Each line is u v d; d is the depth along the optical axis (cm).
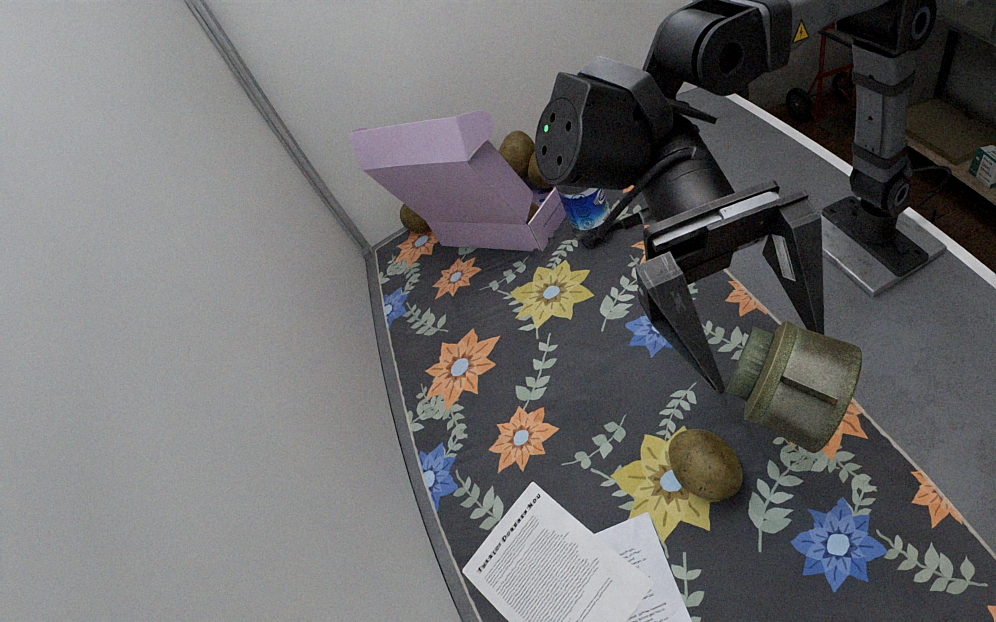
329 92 51.1
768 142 91.3
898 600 49.7
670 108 28.1
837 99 267.1
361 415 48.6
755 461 57.4
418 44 57.0
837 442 59.0
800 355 30.7
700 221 30.0
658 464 56.7
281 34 38.8
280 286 39.2
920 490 56.1
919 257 72.1
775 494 55.5
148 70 19.2
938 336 67.7
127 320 15.4
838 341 33.0
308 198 55.3
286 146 50.0
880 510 54.8
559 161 26.3
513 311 67.9
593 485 55.0
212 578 16.4
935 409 61.7
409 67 58.8
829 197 82.5
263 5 34.0
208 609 15.1
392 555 40.0
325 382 42.8
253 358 29.9
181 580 14.0
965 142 203.2
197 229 25.1
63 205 11.0
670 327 34.1
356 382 51.2
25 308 8.3
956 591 50.2
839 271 73.2
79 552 8.7
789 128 95.0
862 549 52.5
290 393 34.5
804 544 52.7
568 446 57.4
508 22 65.3
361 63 52.0
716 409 60.7
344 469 39.1
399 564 40.3
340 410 43.8
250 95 40.1
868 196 64.3
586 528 52.3
